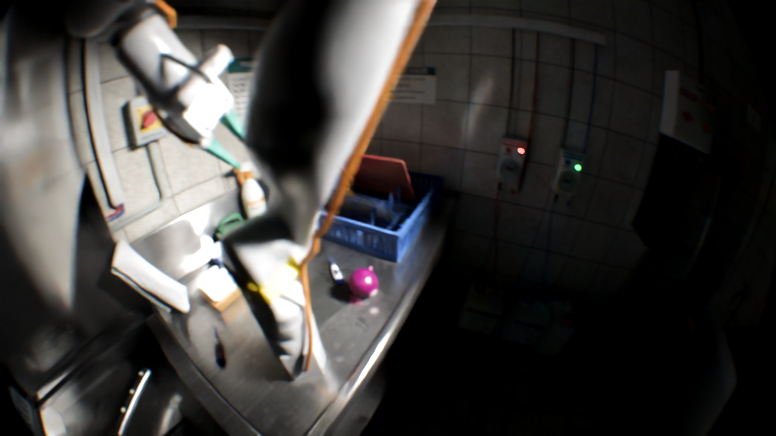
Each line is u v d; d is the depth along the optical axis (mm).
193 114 235
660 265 621
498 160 903
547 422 705
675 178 487
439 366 1159
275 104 133
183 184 663
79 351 245
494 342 1011
